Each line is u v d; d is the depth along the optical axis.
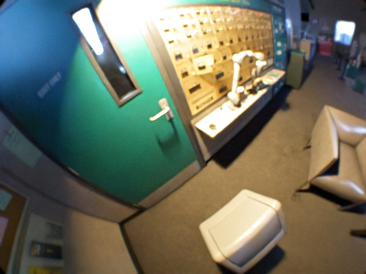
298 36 1.622
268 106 1.850
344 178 0.365
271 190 0.994
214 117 1.021
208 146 1.323
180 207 1.225
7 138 0.203
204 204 1.172
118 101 0.599
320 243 0.362
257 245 0.292
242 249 0.279
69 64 0.338
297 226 0.611
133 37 0.456
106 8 0.281
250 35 0.851
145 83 0.641
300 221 0.626
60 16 0.173
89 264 0.385
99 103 0.540
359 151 0.330
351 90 1.098
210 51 0.753
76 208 0.705
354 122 0.373
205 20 0.574
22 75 0.182
